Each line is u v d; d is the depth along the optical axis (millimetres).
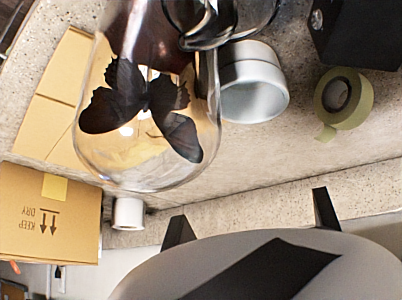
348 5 114
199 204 648
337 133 336
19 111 256
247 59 180
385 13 114
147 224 748
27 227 392
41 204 420
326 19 138
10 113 257
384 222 415
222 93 226
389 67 157
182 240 78
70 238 455
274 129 330
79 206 482
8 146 331
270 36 188
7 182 373
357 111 197
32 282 1330
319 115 230
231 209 590
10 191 376
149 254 749
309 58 209
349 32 133
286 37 188
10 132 296
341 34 135
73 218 468
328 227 60
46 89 220
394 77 219
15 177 386
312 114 295
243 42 190
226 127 326
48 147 334
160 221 718
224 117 224
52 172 439
